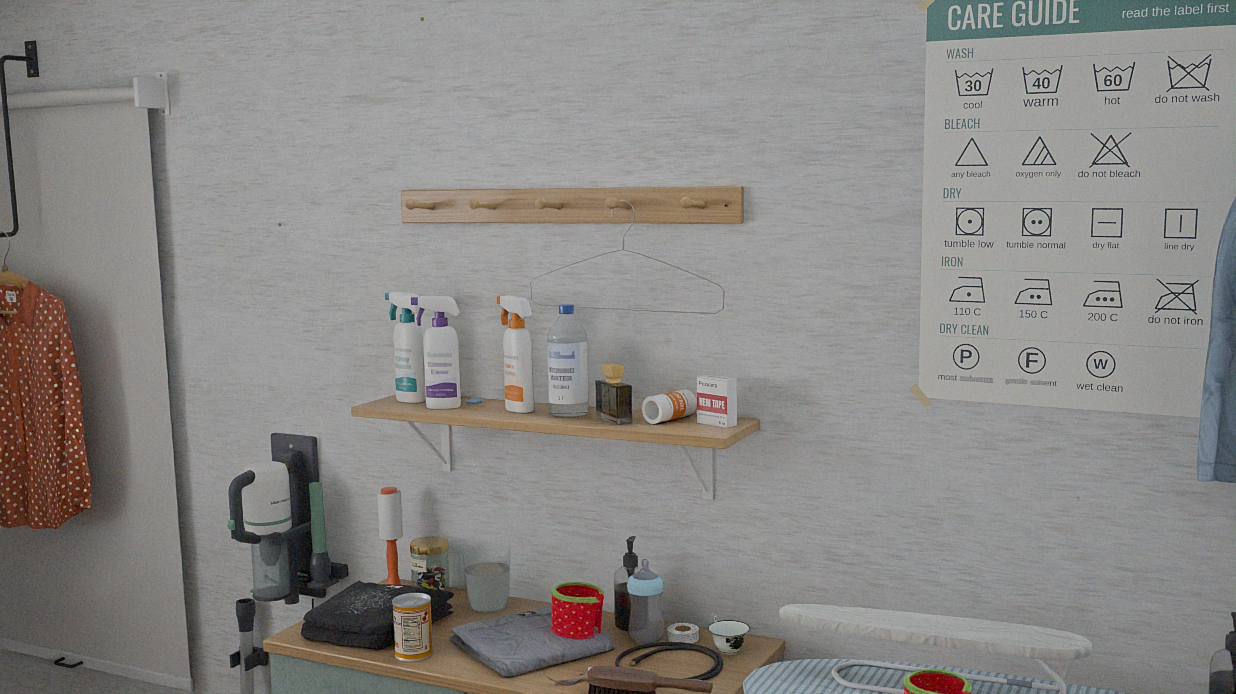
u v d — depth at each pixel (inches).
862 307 90.44
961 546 89.64
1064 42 81.76
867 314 90.34
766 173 92.28
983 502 88.48
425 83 104.57
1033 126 83.37
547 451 104.27
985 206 85.49
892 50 86.90
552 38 98.64
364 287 110.45
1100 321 83.20
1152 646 84.70
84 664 132.09
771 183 92.21
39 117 123.91
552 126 99.75
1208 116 78.61
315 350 113.98
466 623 101.15
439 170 105.17
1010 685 81.49
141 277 120.70
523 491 105.92
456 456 108.54
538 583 106.55
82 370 126.26
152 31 117.42
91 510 128.60
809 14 89.17
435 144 104.98
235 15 112.67
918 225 87.80
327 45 108.56
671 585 100.76
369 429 112.45
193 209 118.25
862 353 90.92
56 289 126.30
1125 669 85.71
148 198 118.82
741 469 96.55
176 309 121.07
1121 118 80.88
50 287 126.65
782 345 93.61
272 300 115.44
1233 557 81.63
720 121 93.32
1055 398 85.17
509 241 103.06
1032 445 86.40
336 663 95.43
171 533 123.80
